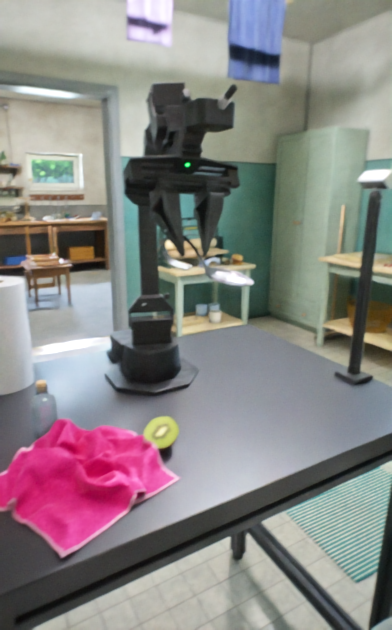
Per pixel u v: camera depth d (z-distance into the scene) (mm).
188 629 1314
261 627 1321
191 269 3397
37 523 535
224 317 3909
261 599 1412
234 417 799
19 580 462
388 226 3629
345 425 773
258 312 4602
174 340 971
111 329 4187
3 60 2885
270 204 4315
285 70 4006
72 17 3024
